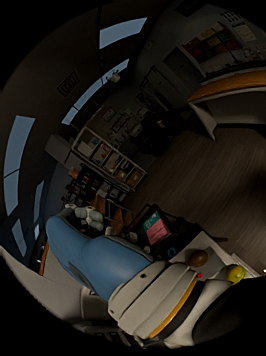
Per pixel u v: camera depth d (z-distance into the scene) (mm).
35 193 1738
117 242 67
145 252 70
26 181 1084
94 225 172
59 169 3150
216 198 1135
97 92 2444
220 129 1705
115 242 66
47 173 2389
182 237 636
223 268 205
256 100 646
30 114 532
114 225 1592
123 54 1430
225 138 1506
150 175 2673
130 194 2896
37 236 1987
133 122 4672
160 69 2270
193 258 261
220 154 1437
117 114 4224
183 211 1389
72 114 2073
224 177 1199
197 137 2125
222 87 743
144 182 2693
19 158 644
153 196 2088
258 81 343
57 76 554
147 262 58
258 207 672
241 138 1238
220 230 870
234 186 1026
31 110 506
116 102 3982
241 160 1101
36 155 1296
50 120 1242
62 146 1876
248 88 484
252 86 429
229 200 990
